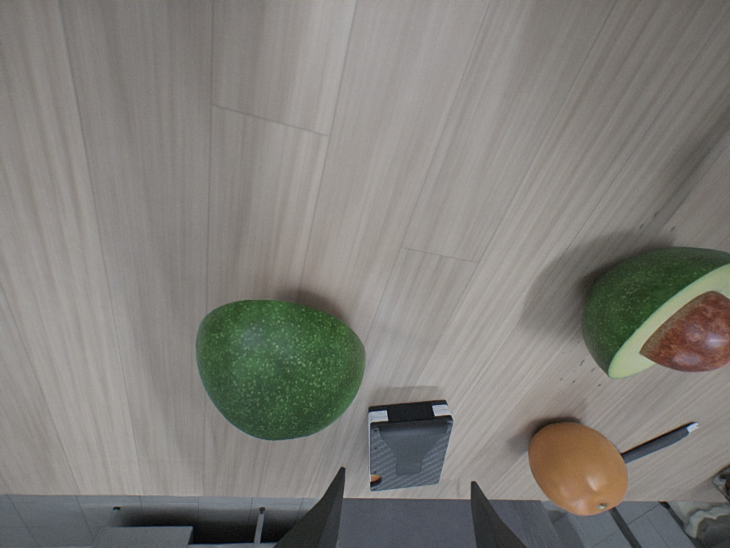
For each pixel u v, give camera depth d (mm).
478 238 145
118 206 121
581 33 106
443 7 99
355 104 111
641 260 131
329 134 115
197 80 103
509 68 110
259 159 117
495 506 997
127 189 118
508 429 237
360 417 210
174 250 133
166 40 96
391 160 122
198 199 123
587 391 220
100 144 110
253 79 104
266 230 133
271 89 106
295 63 103
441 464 223
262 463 227
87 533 2039
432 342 179
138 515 1981
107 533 1774
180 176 118
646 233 153
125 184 117
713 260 116
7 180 113
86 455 202
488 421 228
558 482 204
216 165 117
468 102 114
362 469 246
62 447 195
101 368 164
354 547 1150
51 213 120
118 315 148
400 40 102
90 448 198
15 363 157
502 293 164
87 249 129
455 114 116
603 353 130
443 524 1040
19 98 100
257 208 127
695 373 222
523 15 102
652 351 130
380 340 174
